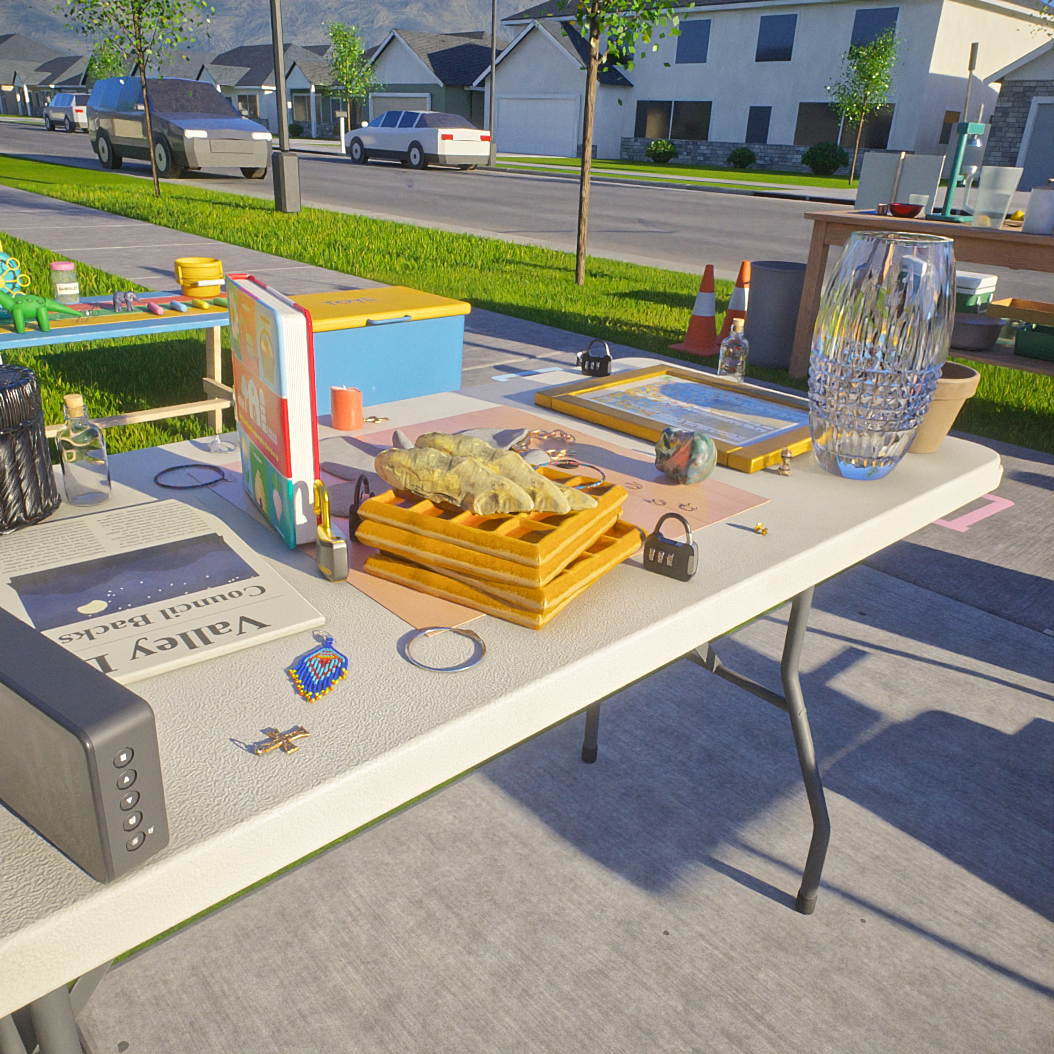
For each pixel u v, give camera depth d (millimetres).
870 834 1535
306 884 1382
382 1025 1172
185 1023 1164
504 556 656
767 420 1143
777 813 1572
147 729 412
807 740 1289
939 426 1057
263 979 1227
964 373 1079
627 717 1812
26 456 761
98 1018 1166
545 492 687
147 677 585
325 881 1389
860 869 1460
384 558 720
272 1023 1169
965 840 1532
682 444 933
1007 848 1519
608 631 665
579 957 1281
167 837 444
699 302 4822
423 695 581
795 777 1663
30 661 433
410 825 1507
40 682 419
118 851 420
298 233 9039
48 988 419
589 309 5909
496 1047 1151
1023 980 1280
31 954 407
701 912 1365
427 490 712
